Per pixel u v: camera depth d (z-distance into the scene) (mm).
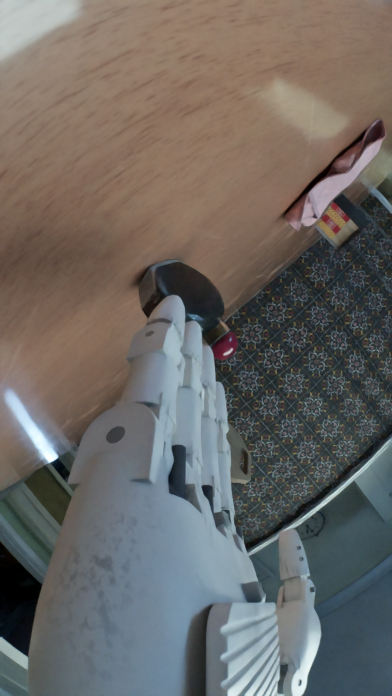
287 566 91
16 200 60
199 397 89
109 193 86
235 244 247
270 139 117
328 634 856
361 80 95
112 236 110
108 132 61
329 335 873
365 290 869
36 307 110
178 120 73
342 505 1217
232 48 51
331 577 1166
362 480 969
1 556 3842
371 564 1136
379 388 833
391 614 683
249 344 911
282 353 880
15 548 1214
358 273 871
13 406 179
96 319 171
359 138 196
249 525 840
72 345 176
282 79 75
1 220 61
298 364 873
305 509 836
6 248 71
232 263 304
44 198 67
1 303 89
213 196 139
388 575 1009
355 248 870
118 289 159
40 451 450
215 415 110
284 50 58
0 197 55
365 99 122
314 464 837
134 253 136
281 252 501
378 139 189
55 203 72
